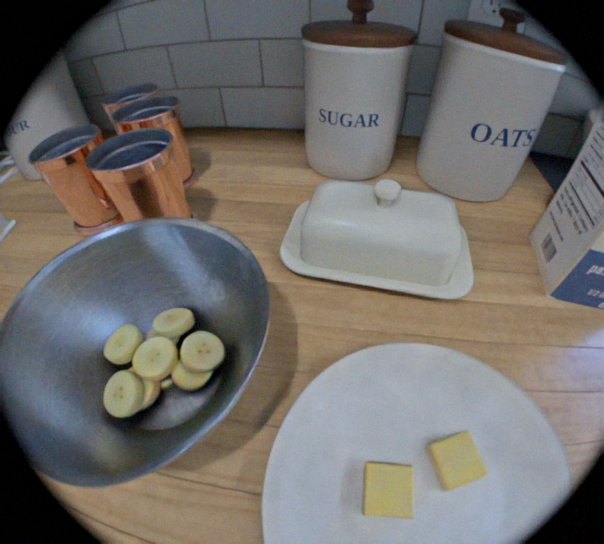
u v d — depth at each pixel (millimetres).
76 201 295
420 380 212
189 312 238
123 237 220
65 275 202
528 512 152
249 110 482
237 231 334
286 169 419
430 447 178
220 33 394
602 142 204
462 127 309
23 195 401
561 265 254
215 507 169
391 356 217
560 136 436
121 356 206
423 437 191
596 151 214
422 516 160
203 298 248
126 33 394
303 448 181
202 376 210
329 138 357
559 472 159
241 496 174
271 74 434
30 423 142
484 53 249
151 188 257
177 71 440
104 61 428
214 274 238
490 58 249
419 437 191
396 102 331
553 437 173
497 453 180
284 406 211
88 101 484
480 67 261
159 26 388
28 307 178
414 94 433
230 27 387
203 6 366
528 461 172
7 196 404
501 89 263
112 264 226
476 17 332
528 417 185
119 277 232
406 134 482
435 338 246
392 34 274
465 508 161
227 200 372
